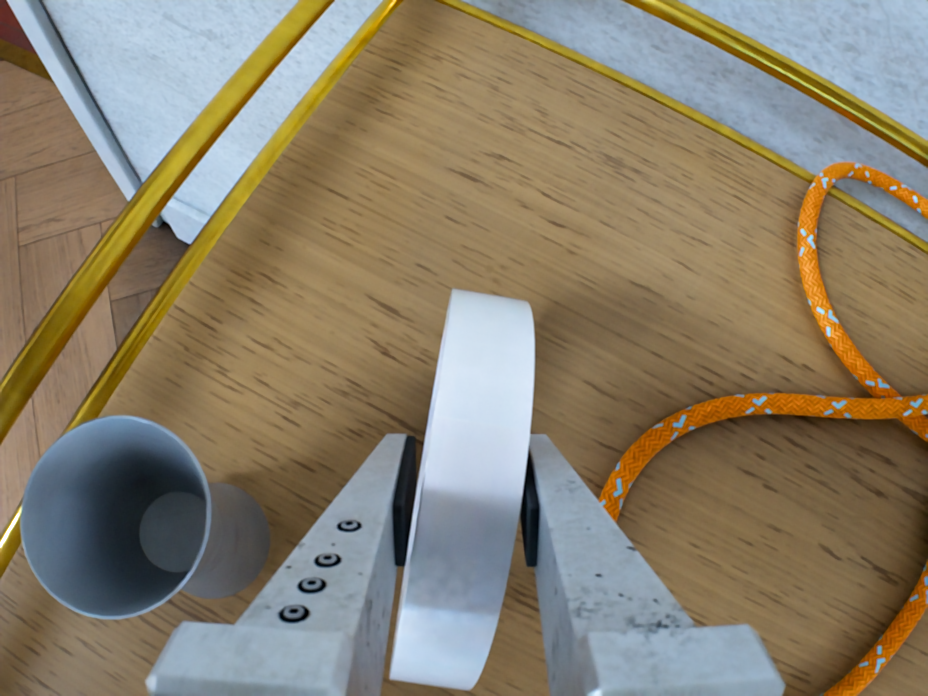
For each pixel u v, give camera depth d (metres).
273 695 0.066
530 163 0.273
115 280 0.973
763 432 0.245
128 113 0.723
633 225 0.268
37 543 0.134
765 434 0.245
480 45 0.291
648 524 0.230
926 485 0.244
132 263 0.984
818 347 0.259
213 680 0.067
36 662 0.196
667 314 0.257
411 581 0.129
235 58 0.531
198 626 0.075
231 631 0.074
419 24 0.292
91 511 0.156
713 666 0.069
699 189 0.277
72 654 0.199
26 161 1.024
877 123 0.239
